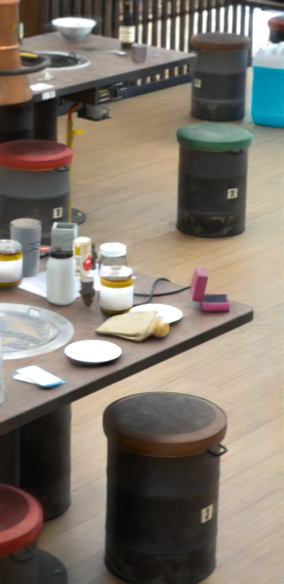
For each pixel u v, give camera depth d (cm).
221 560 464.4
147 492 439.4
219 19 1033.1
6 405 382.6
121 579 452.2
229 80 927.5
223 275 689.7
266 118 924.2
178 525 442.8
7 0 392.9
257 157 865.2
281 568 461.1
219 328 434.9
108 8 946.9
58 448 478.3
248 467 520.4
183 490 439.6
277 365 599.5
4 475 435.3
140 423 440.5
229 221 735.6
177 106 965.2
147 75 760.0
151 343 421.2
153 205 780.0
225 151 722.9
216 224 734.1
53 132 739.9
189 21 1011.0
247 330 631.4
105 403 563.7
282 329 633.4
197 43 924.8
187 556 447.3
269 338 624.2
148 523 442.5
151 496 439.2
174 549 445.1
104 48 760.9
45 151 693.2
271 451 531.7
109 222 753.5
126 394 571.3
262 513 491.7
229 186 729.6
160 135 901.9
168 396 458.0
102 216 761.7
